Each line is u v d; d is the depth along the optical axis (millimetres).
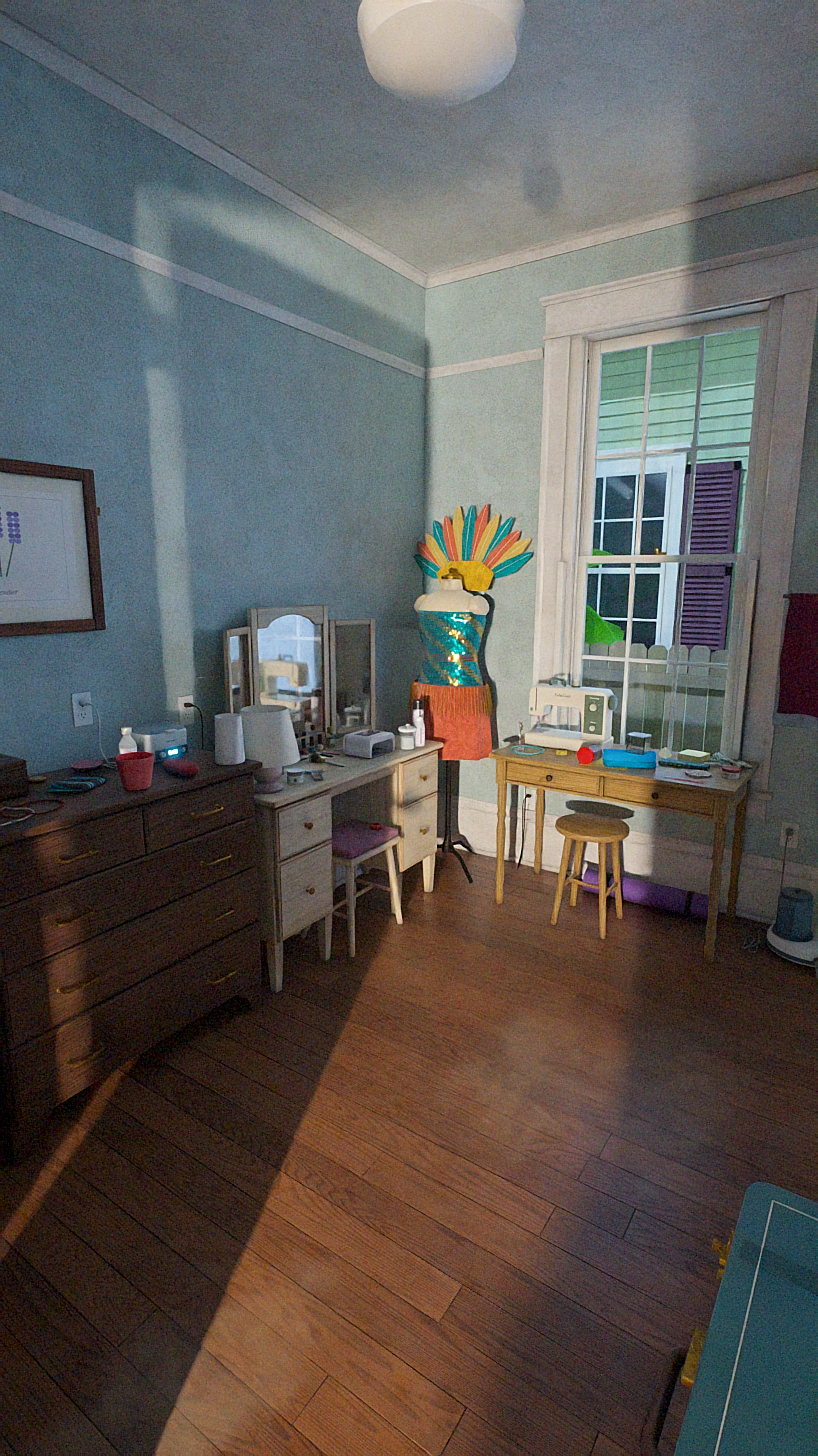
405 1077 2287
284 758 2603
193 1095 2207
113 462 2454
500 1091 2224
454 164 2730
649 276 3143
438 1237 1735
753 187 2877
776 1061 2363
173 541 2686
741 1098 2195
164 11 1988
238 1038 2478
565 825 3217
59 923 1946
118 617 2534
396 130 2521
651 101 2366
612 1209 1812
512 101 2366
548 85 2289
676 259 3112
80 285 2294
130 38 2089
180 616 2749
